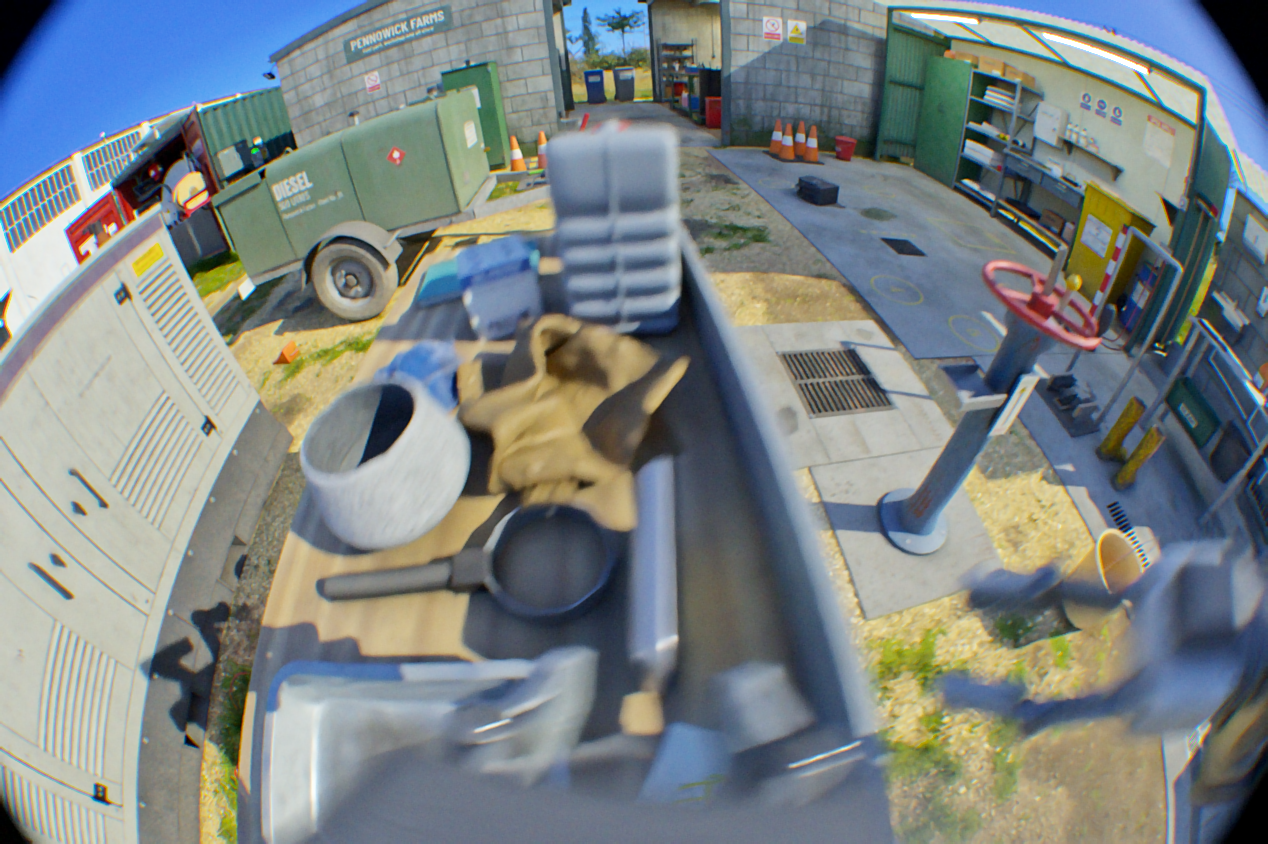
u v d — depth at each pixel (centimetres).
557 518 39.2
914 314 208.2
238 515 131.5
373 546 31.7
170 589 88.8
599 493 40.7
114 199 309.0
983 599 15.2
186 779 63.4
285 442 169.1
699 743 25.7
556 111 463.2
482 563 33.8
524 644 31.5
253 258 212.4
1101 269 207.6
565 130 483.9
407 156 192.7
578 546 37.2
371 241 204.1
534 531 38.4
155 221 81.2
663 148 37.8
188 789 61.8
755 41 385.5
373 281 225.3
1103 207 181.4
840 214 311.7
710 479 40.9
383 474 29.1
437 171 202.7
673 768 24.6
